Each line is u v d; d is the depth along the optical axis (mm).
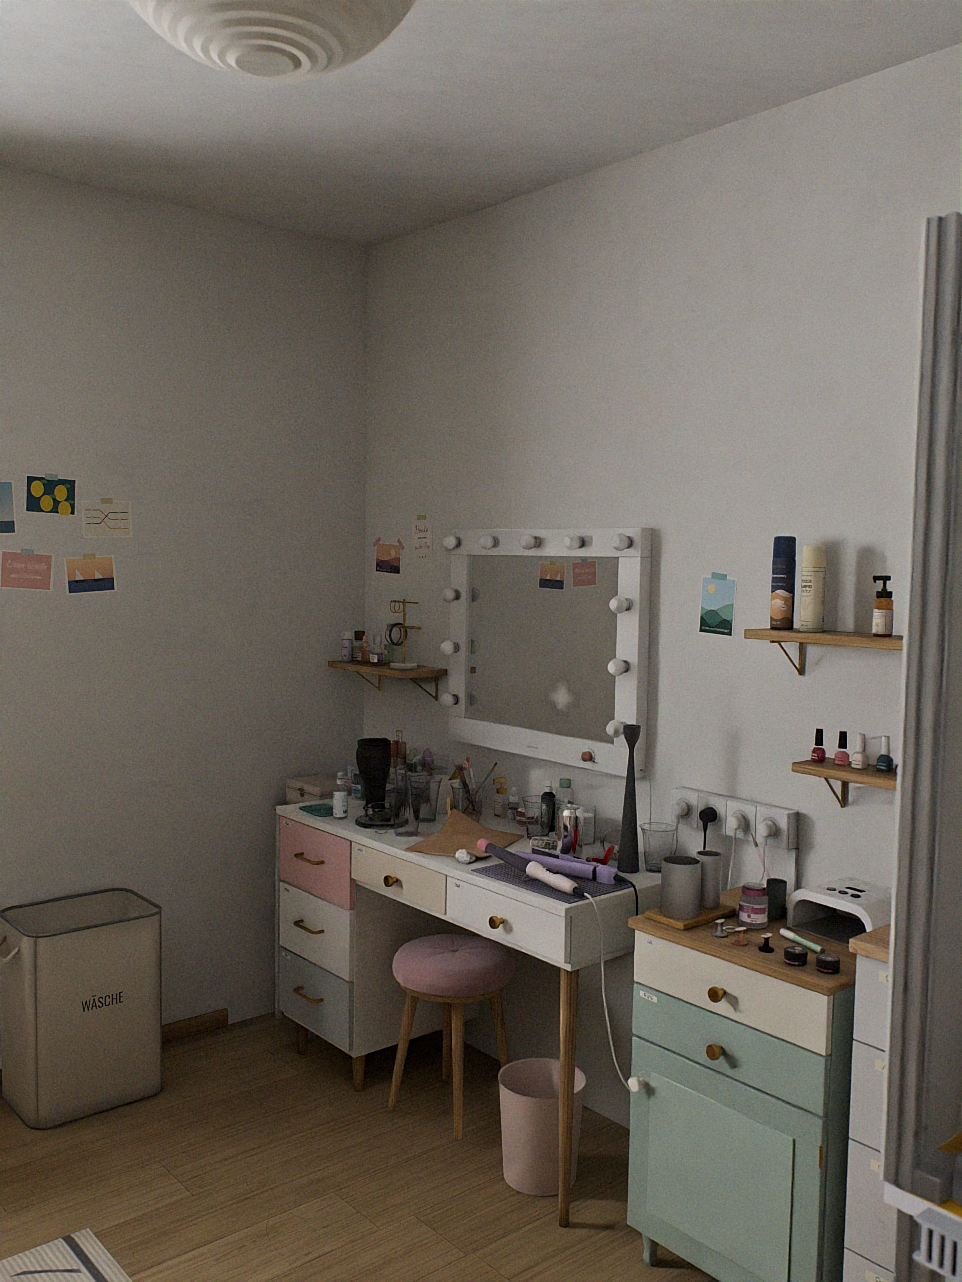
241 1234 2499
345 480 3763
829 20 2127
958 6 2066
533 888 2545
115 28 2208
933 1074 1241
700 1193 2242
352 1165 2789
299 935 3283
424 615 3593
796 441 2526
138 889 3385
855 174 2393
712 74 2371
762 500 2600
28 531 3106
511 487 3257
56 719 3191
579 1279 2362
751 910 2298
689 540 2767
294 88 2478
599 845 2951
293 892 3301
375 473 3772
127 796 3343
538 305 3145
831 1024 2023
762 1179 2126
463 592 3369
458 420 3430
